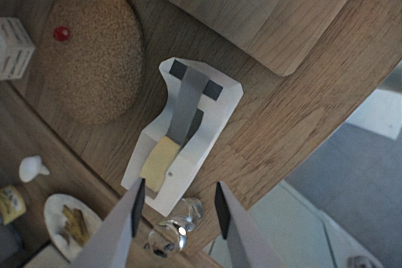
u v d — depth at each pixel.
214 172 0.270
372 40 0.179
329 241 0.806
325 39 0.193
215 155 0.263
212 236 0.300
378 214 1.051
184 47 0.238
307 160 1.103
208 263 0.349
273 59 0.194
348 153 1.027
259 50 0.195
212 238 0.301
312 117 0.216
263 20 0.187
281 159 0.239
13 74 0.319
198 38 0.231
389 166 0.974
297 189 1.163
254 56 0.199
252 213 0.641
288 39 0.185
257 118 0.235
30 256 0.410
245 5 0.188
